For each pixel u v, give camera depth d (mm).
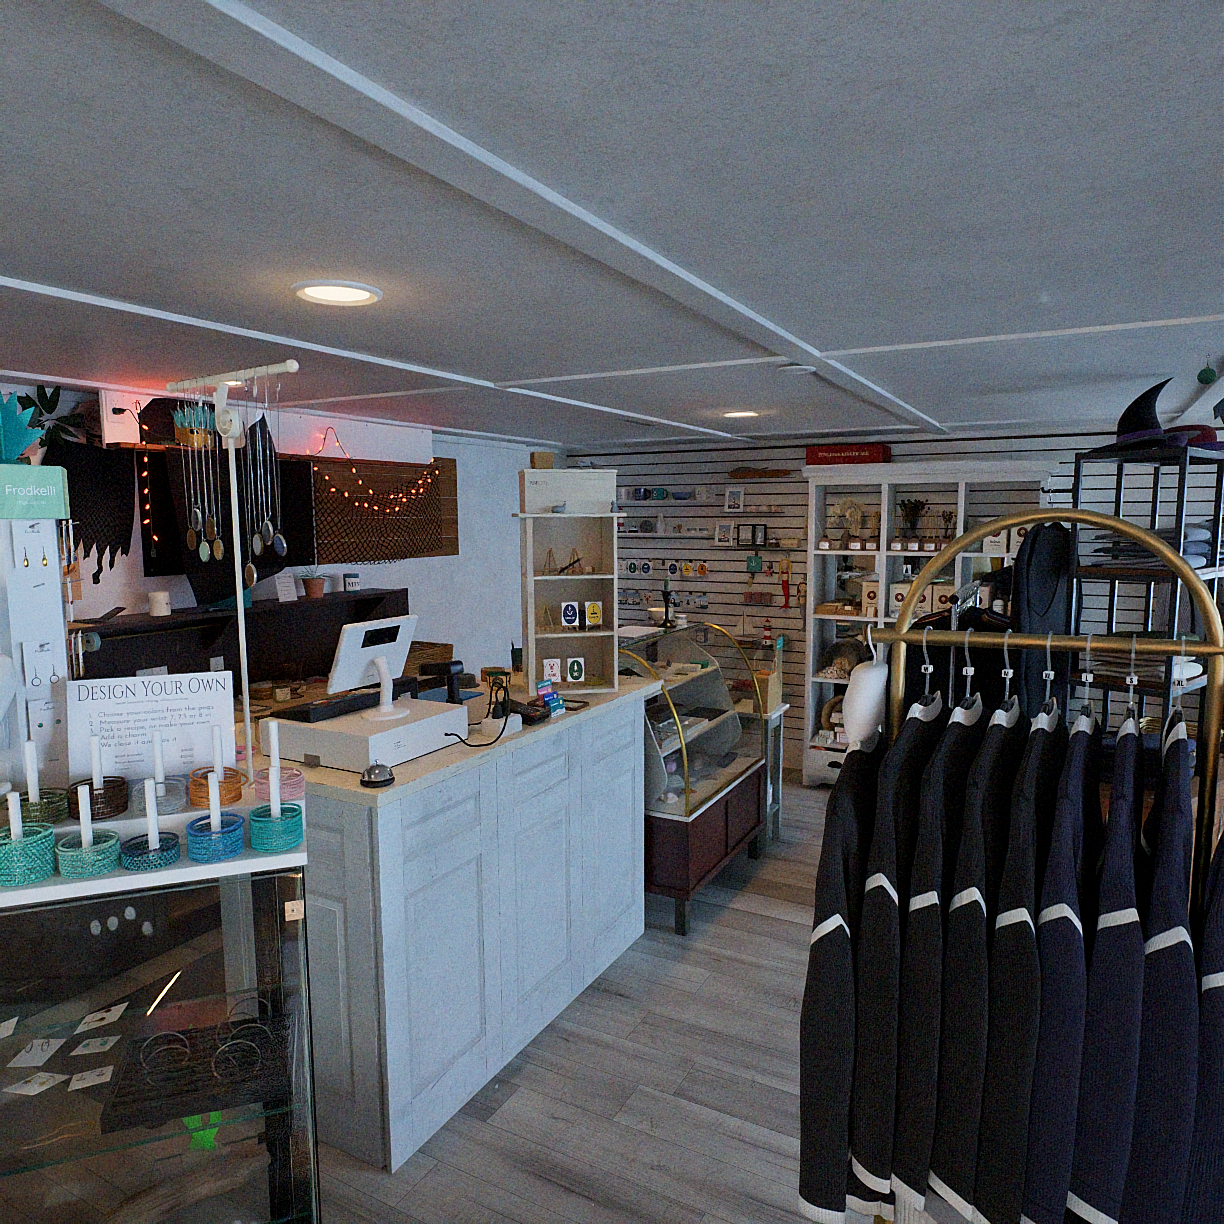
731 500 5867
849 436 5516
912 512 5386
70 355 2590
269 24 840
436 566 5291
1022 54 911
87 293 1869
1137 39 883
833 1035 1440
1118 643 1452
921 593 1558
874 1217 1721
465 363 2764
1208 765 1428
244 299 1929
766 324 2159
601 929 3299
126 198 1311
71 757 1220
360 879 2240
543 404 3814
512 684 3435
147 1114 1129
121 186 1263
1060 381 3218
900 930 1471
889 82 969
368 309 2029
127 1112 1122
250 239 1509
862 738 1562
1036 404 3909
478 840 2567
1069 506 4972
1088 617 4986
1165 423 4708
